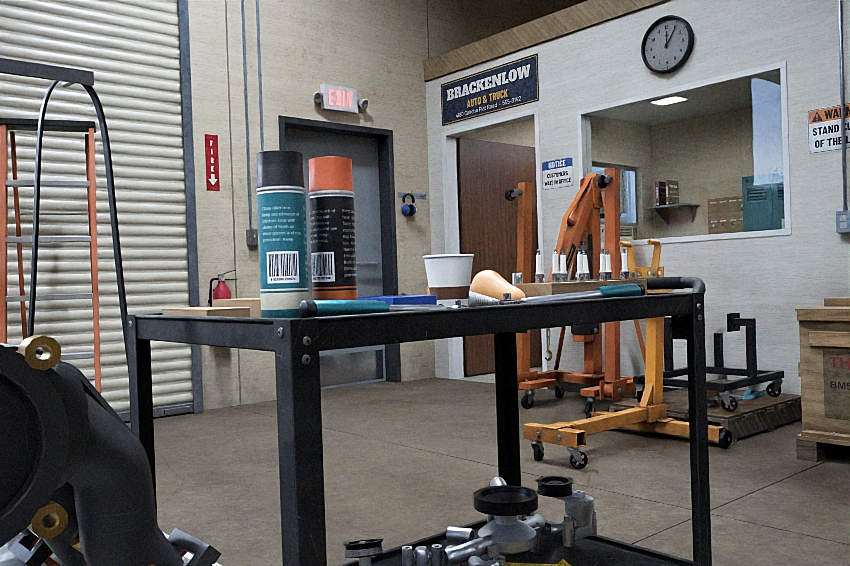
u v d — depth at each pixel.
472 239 6.811
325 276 1.097
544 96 5.780
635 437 4.014
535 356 7.336
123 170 5.012
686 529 2.549
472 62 6.320
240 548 2.511
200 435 4.475
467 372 6.749
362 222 6.498
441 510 2.852
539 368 7.209
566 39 5.606
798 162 4.384
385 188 6.559
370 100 6.402
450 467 3.504
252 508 2.961
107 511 0.471
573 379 5.214
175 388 5.217
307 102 6.002
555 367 5.374
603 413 4.209
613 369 4.548
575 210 4.982
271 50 5.801
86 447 0.461
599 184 4.510
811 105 4.319
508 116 6.053
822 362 3.406
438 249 6.745
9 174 4.575
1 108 4.557
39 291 4.671
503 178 7.081
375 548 1.548
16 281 4.590
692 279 1.641
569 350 5.680
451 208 6.643
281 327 0.935
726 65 4.689
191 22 5.391
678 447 3.750
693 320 1.512
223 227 5.527
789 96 4.410
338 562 2.355
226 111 5.555
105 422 0.473
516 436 1.932
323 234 1.096
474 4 7.211
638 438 3.987
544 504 2.884
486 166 6.938
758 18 4.531
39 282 4.674
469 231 6.788
